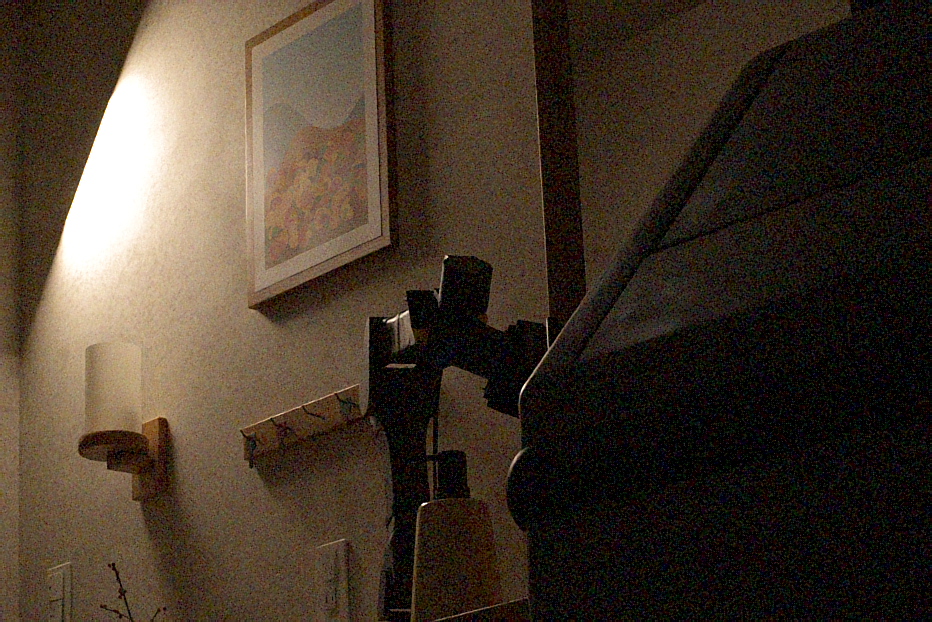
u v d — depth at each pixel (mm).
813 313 837
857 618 797
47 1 4213
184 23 3832
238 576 3452
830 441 820
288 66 3548
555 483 904
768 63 1080
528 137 3118
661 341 888
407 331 2844
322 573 3288
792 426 827
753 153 993
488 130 3184
